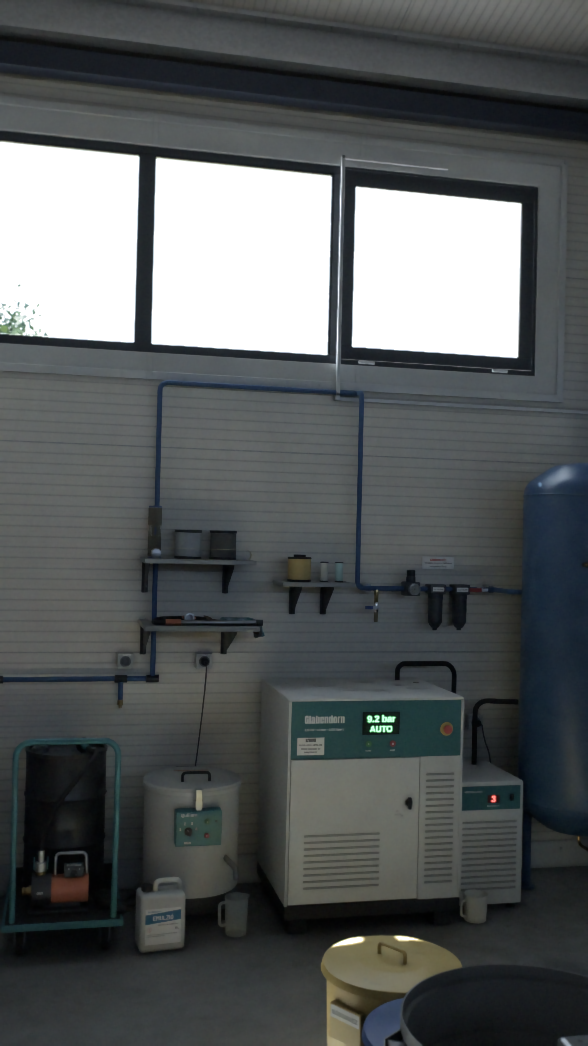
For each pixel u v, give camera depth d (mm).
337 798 4500
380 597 5302
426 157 5358
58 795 4475
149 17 4964
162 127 5057
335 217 5275
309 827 4472
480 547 5426
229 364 5128
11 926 4114
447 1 4970
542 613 4941
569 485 4872
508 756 5451
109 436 5007
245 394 5156
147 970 4075
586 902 4966
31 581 4920
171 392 5076
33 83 4943
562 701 4856
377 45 5217
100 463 4997
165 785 4534
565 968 4191
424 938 4470
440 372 5379
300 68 5096
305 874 4466
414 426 5352
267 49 5091
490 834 4822
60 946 4290
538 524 4979
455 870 4618
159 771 4771
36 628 4924
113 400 5013
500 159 5439
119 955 4213
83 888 4287
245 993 3892
